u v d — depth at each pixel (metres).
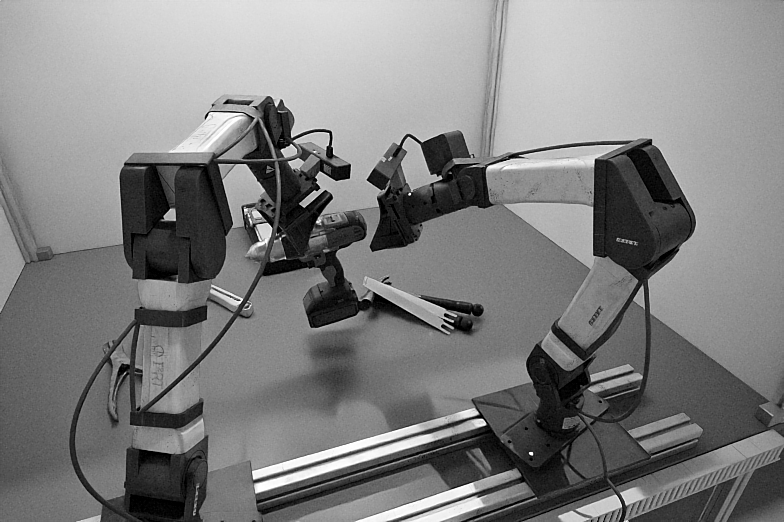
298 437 0.846
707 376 0.971
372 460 0.762
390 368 0.991
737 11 0.851
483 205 0.737
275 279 1.271
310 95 1.414
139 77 1.254
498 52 1.517
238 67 1.318
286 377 0.969
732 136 0.896
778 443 0.839
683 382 0.957
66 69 1.195
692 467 0.799
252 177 1.467
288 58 1.349
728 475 0.823
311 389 0.942
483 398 0.859
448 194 0.805
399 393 0.933
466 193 0.751
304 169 0.860
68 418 0.882
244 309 1.123
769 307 0.886
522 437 0.775
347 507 0.737
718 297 0.977
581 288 0.658
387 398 0.922
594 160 0.561
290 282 1.259
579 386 0.774
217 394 0.931
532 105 1.425
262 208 0.857
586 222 1.297
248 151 0.691
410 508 0.691
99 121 1.269
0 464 0.800
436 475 0.783
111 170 1.332
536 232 1.494
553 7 1.275
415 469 0.792
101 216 1.377
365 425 0.868
